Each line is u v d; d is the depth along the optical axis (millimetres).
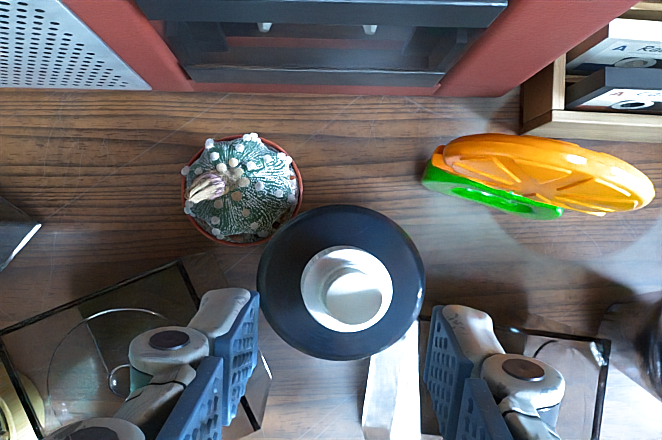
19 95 290
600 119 256
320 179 292
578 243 294
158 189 289
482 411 92
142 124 291
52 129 289
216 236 250
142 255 287
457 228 292
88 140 289
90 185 288
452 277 291
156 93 292
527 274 292
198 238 288
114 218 288
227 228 231
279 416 285
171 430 82
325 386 286
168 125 291
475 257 292
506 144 187
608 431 289
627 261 294
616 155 297
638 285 293
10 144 288
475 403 95
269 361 286
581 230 294
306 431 285
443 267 291
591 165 178
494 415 91
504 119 296
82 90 291
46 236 286
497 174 210
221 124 292
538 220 294
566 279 293
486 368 105
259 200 225
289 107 293
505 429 88
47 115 289
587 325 292
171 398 91
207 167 226
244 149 228
